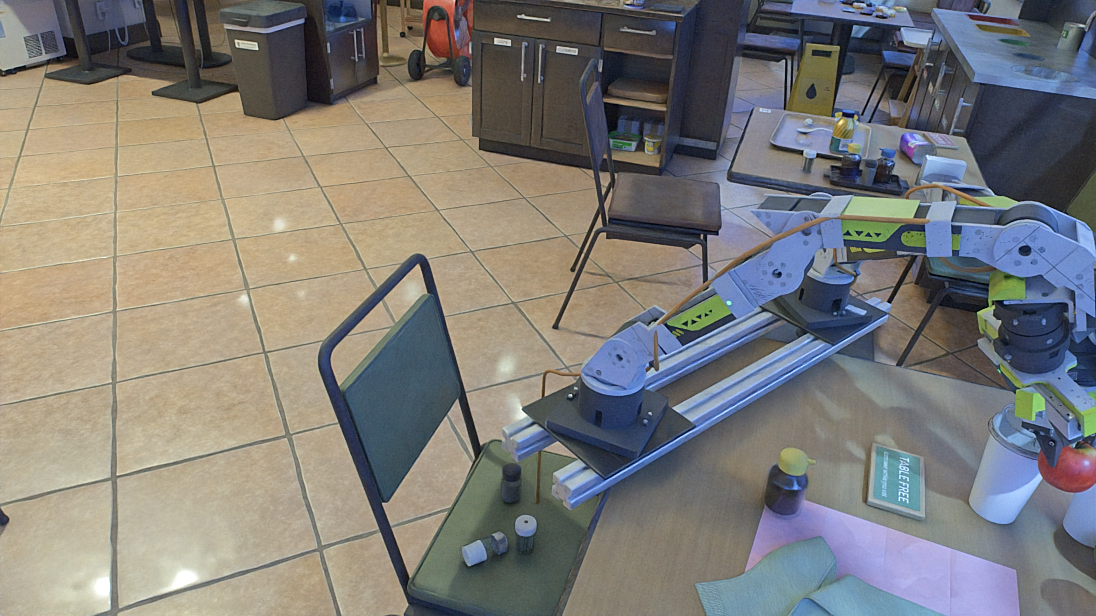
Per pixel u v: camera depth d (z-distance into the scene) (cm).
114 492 195.5
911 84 567.9
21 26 504.9
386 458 119.2
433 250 321.6
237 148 410.8
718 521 103.2
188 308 272.1
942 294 230.7
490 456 148.2
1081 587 96.6
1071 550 102.0
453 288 295.4
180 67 543.1
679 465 112.3
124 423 218.0
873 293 311.9
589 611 89.8
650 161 398.4
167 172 377.3
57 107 453.7
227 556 180.3
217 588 172.5
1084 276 70.6
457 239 331.8
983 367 269.4
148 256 303.0
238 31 429.4
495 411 232.9
